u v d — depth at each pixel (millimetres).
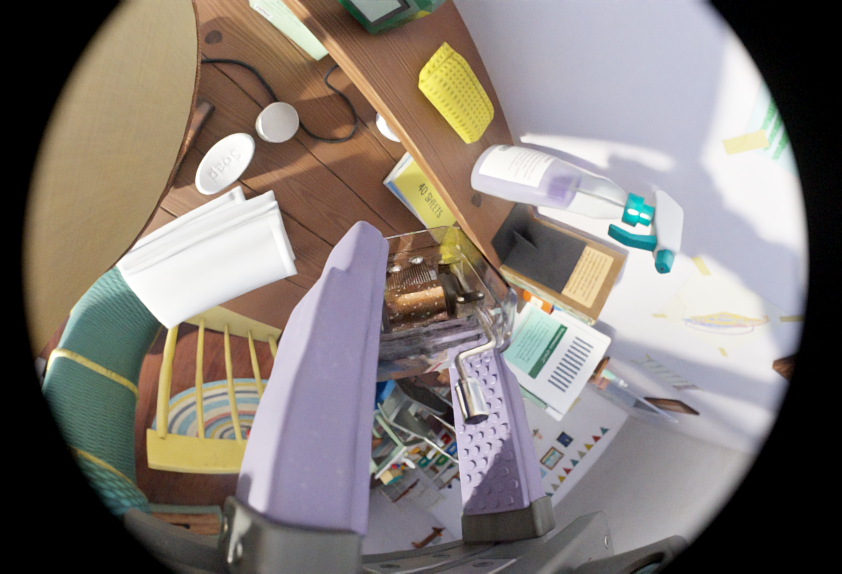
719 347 288
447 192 288
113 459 168
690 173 167
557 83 217
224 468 300
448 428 3900
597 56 155
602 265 359
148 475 775
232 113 242
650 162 206
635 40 112
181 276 232
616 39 125
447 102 209
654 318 453
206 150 241
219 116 233
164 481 878
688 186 181
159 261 212
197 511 1082
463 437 68
